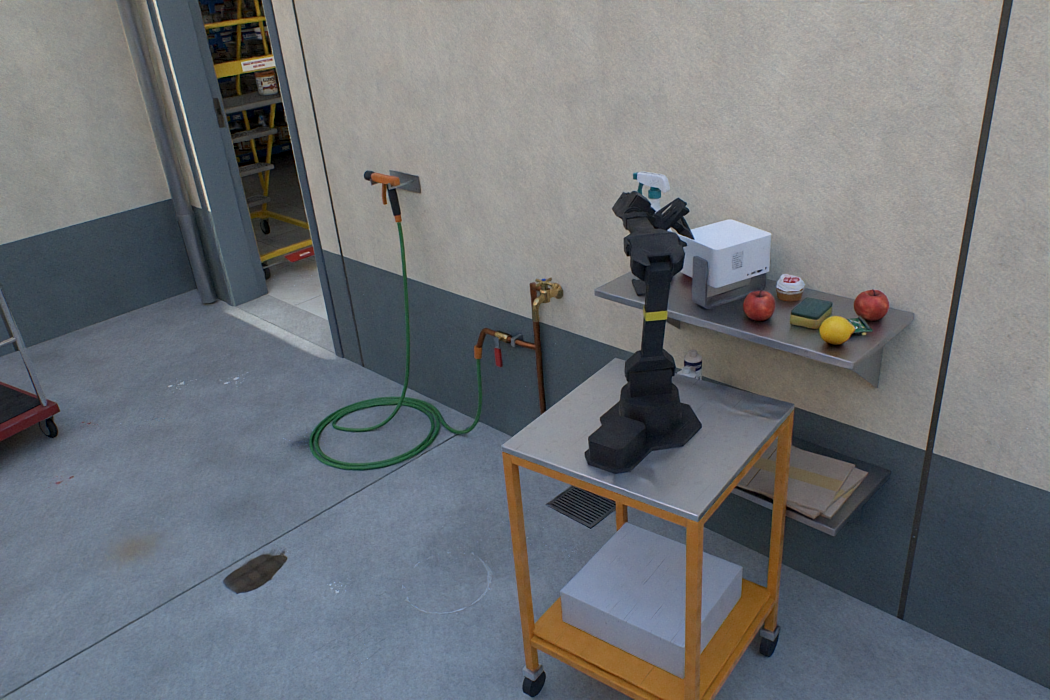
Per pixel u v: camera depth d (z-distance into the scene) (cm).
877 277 193.9
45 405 339.6
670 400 174.9
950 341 187.6
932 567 213.8
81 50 415.7
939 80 168.5
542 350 289.9
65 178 426.5
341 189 340.3
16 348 432.0
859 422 212.3
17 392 352.4
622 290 215.0
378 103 300.8
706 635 194.0
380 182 301.4
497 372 313.6
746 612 204.5
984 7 158.2
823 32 180.9
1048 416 179.1
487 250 289.8
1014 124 162.2
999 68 160.3
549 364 290.2
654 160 225.3
